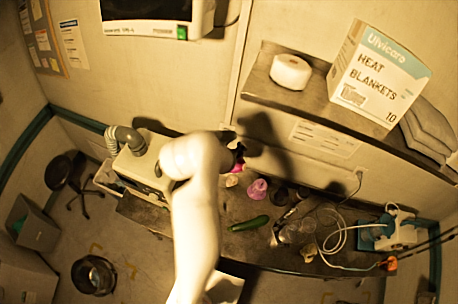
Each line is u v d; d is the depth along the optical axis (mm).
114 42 587
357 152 685
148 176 630
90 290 885
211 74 619
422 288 686
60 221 1306
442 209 757
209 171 271
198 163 264
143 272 1258
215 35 504
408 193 764
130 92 791
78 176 1660
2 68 504
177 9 311
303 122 663
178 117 837
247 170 972
